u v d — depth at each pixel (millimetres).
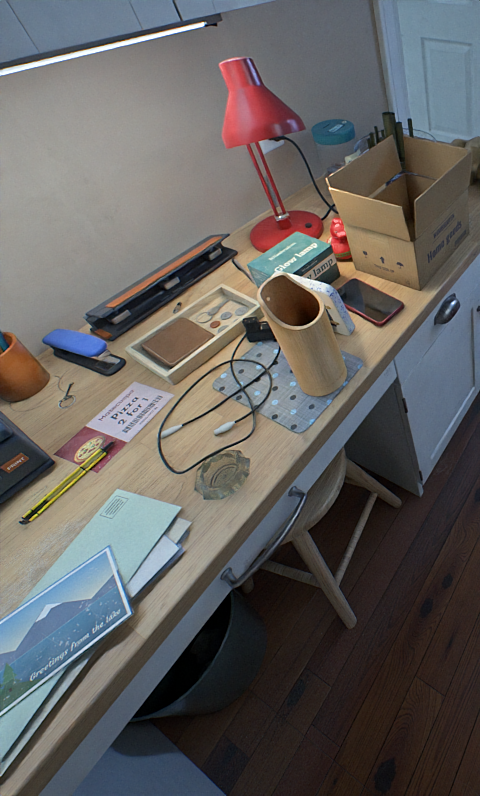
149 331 794
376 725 980
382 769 930
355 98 1319
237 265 967
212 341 776
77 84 731
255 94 699
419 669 1049
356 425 812
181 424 679
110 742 514
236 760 942
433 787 911
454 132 2719
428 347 1004
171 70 851
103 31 509
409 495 1352
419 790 908
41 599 504
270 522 665
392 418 1060
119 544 547
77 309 829
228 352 793
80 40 493
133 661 482
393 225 804
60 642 474
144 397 722
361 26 1254
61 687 453
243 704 1007
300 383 705
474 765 933
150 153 861
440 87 2569
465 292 1109
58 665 461
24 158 700
